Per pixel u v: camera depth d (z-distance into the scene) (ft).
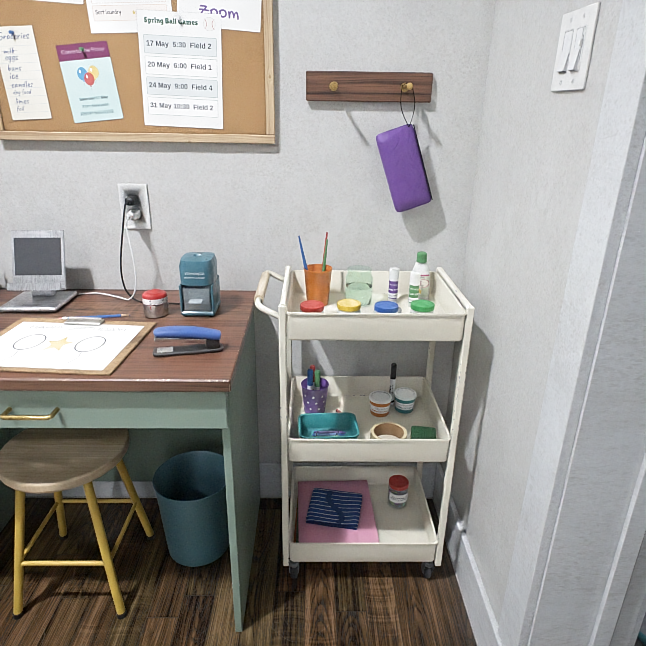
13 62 4.261
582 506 3.023
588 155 2.756
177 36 4.207
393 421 4.904
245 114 4.436
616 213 2.411
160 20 4.163
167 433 5.584
